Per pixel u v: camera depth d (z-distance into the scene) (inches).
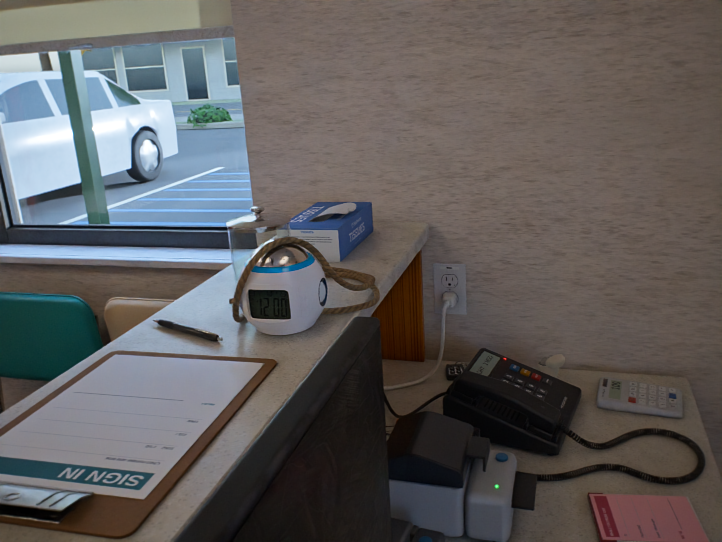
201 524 13.88
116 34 62.75
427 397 53.14
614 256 53.31
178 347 34.40
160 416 27.35
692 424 47.07
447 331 59.32
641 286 53.39
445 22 51.78
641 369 55.35
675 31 47.54
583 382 53.86
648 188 51.10
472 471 38.42
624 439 45.40
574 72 50.20
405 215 57.28
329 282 42.83
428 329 59.78
